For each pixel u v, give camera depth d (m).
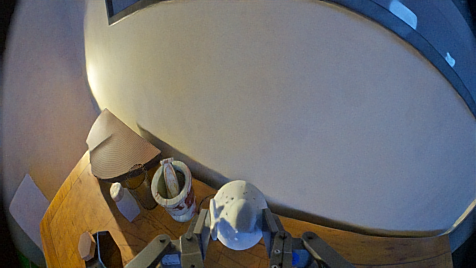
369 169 0.212
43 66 0.297
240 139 0.305
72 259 0.153
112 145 0.400
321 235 0.295
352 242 0.266
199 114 0.316
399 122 0.147
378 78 0.142
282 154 0.281
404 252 0.185
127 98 0.433
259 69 0.215
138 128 0.507
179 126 0.370
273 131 0.263
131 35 0.275
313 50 0.170
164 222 0.324
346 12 0.126
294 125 0.239
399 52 0.108
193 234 0.090
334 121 0.205
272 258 0.065
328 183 0.272
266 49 0.196
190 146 0.396
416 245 0.173
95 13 0.284
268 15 0.170
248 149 0.311
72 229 0.210
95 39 0.356
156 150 0.413
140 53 0.294
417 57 0.091
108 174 0.334
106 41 0.330
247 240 0.122
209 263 0.270
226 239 0.127
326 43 0.158
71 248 0.171
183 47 0.244
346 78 0.166
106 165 0.350
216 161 0.380
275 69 0.206
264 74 0.216
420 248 0.157
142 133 0.511
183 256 0.063
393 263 0.184
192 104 0.309
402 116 0.140
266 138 0.277
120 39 0.298
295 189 0.319
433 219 0.151
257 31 0.187
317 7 0.140
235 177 0.384
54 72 0.405
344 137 0.209
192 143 0.384
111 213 0.303
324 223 0.350
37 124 0.304
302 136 0.243
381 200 0.230
